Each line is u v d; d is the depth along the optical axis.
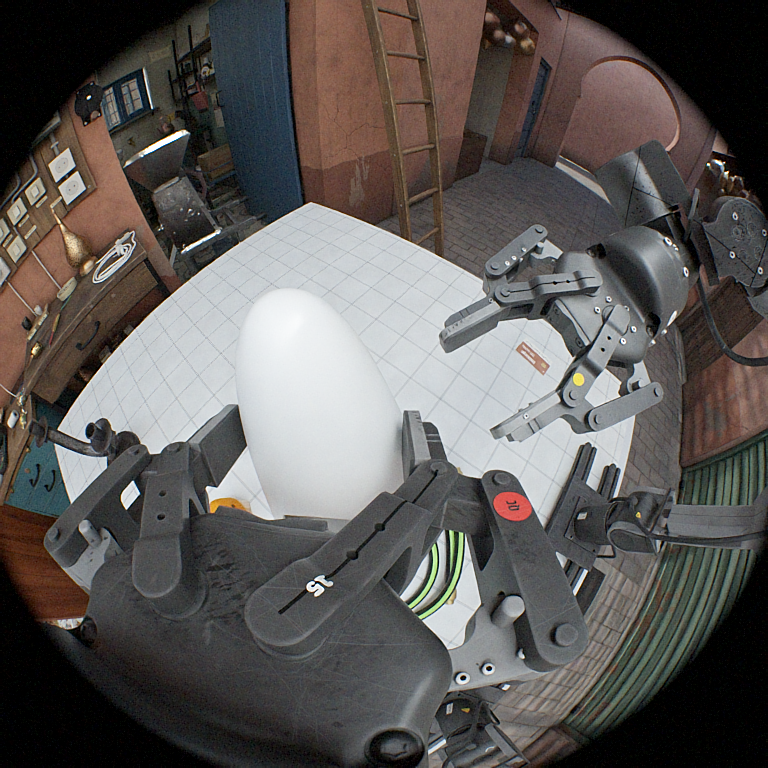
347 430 0.094
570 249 2.086
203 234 1.173
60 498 0.506
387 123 0.853
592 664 0.588
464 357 0.538
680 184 0.067
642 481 1.093
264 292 0.599
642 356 0.109
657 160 0.071
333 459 0.095
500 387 0.511
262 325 0.078
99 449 0.282
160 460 0.071
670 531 0.167
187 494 0.059
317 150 1.114
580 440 0.463
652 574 0.799
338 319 0.092
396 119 0.825
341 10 0.393
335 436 0.092
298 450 0.090
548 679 0.603
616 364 0.125
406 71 0.951
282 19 0.387
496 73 1.907
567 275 0.125
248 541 0.051
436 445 0.098
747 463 0.472
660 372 1.479
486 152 3.156
